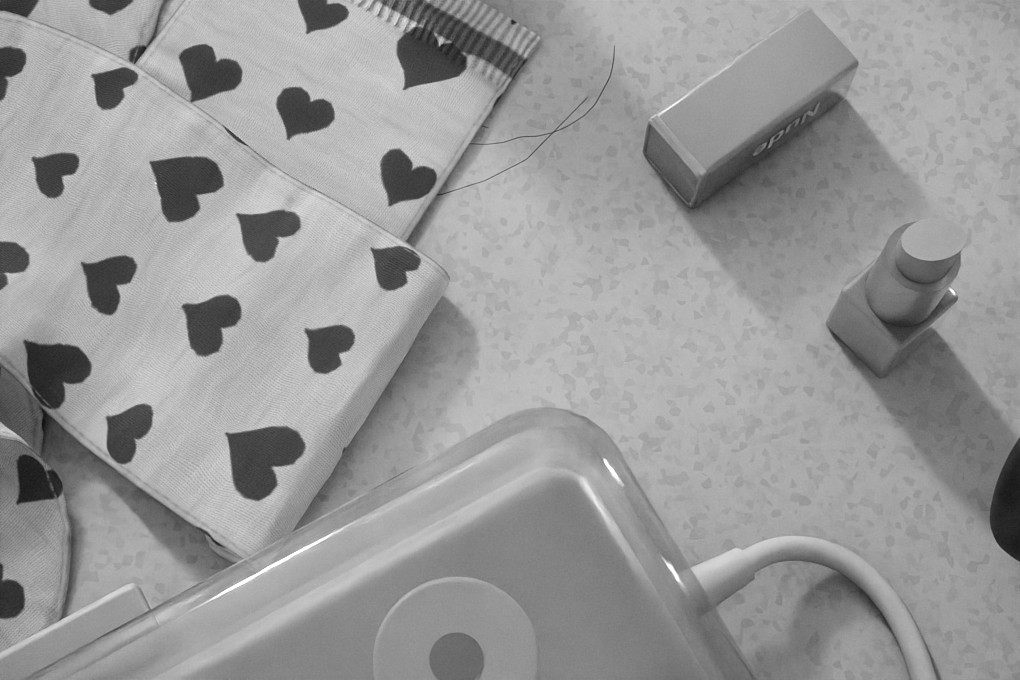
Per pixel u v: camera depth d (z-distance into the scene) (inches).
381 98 17.41
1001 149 17.32
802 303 16.81
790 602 15.89
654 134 16.74
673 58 17.66
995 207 17.12
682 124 16.57
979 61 17.63
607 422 16.44
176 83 17.49
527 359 16.65
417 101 17.39
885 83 17.56
